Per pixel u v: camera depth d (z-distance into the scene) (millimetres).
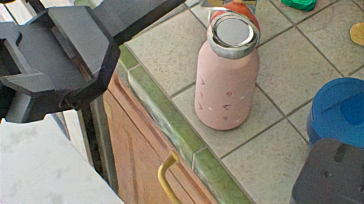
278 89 857
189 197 1000
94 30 601
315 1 917
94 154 1411
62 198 924
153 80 861
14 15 1275
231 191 779
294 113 839
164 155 998
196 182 928
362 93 707
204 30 904
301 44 897
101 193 930
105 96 1136
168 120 829
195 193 959
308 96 852
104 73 591
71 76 591
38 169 946
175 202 903
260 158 804
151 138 1013
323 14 926
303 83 863
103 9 615
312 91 857
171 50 885
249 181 787
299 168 797
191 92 851
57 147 966
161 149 996
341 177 327
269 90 856
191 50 886
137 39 893
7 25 593
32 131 979
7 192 925
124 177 1367
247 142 817
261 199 775
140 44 889
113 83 1047
